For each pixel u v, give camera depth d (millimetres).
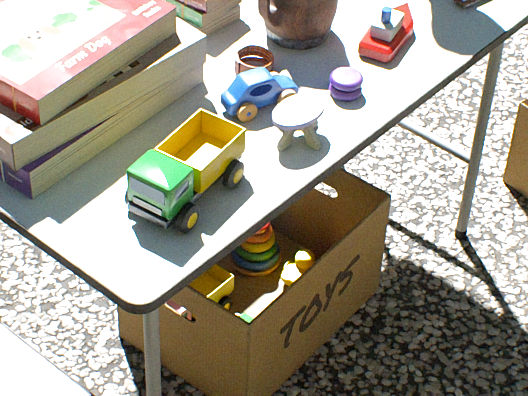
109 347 2606
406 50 2146
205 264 1769
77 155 1885
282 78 2023
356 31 2182
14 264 2769
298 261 2711
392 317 2692
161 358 2560
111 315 2670
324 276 2464
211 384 2488
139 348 2597
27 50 1860
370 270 2656
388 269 2796
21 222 1811
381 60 2110
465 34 2186
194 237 1800
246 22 2191
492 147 3113
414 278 2774
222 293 2643
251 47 2092
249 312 2683
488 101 2604
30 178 1820
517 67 3357
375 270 2680
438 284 2765
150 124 1980
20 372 1611
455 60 2130
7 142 1782
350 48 2145
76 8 1942
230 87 1987
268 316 2336
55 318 2659
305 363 2592
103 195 1858
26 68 1828
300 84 2068
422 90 2066
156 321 1914
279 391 2536
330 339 2641
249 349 2335
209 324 2371
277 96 2005
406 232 2883
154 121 1986
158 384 2016
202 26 2125
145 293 1718
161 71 1943
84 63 1841
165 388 2532
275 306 2341
